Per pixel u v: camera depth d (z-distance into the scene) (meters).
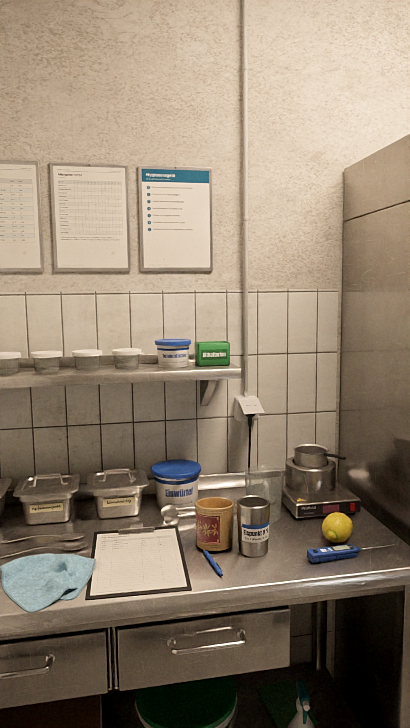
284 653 1.232
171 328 1.690
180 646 1.181
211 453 1.766
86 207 1.591
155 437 1.723
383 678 1.585
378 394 1.555
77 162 1.579
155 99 1.598
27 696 1.130
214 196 1.666
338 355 1.809
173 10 1.577
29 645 1.117
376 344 1.556
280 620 1.220
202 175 1.643
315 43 1.666
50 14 1.517
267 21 1.631
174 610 1.144
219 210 1.674
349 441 1.756
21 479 1.581
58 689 1.141
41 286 1.603
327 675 1.843
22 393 1.629
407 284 1.385
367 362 1.614
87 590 1.158
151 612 1.135
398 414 1.451
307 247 1.742
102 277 1.633
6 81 1.517
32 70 1.526
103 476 1.571
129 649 1.160
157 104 1.601
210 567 1.256
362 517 1.526
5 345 1.603
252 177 1.681
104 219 1.605
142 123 1.600
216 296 1.704
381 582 1.232
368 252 1.584
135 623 1.161
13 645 1.110
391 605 1.524
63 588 1.139
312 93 1.684
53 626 1.099
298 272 1.747
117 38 1.558
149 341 1.682
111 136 1.588
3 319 1.592
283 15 1.638
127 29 1.560
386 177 1.469
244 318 1.711
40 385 1.443
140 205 1.620
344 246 1.741
